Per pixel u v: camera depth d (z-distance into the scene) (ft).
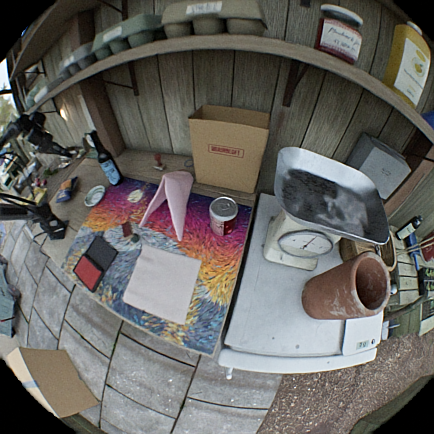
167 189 1.298
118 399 1.470
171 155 2.058
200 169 1.600
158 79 1.240
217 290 1.158
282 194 0.952
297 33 0.644
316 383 2.063
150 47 0.441
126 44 0.494
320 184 1.032
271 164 1.816
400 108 0.318
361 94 0.835
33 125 0.721
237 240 1.406
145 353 2.600
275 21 0.609
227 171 1.539
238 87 1.199
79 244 1.259
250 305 1.180
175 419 1.447
